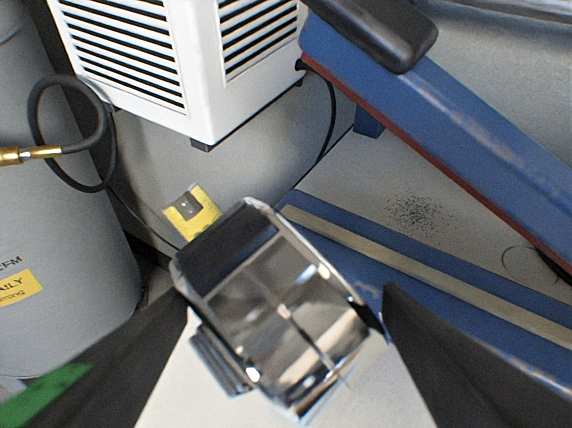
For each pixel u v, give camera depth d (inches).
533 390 3.07
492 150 8.87
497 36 18.91
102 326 40.20
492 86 20.34
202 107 18.26
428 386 4.10
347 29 8.65
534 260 17.37
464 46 19.94
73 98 45.08
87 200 34.03
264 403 13.23
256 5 18.28
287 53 22.08
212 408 13.12
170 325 5.11
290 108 28.53
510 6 12.81
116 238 39.97
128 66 19.37
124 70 19.56
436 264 13.76
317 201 15.95
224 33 17.22
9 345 34.99
